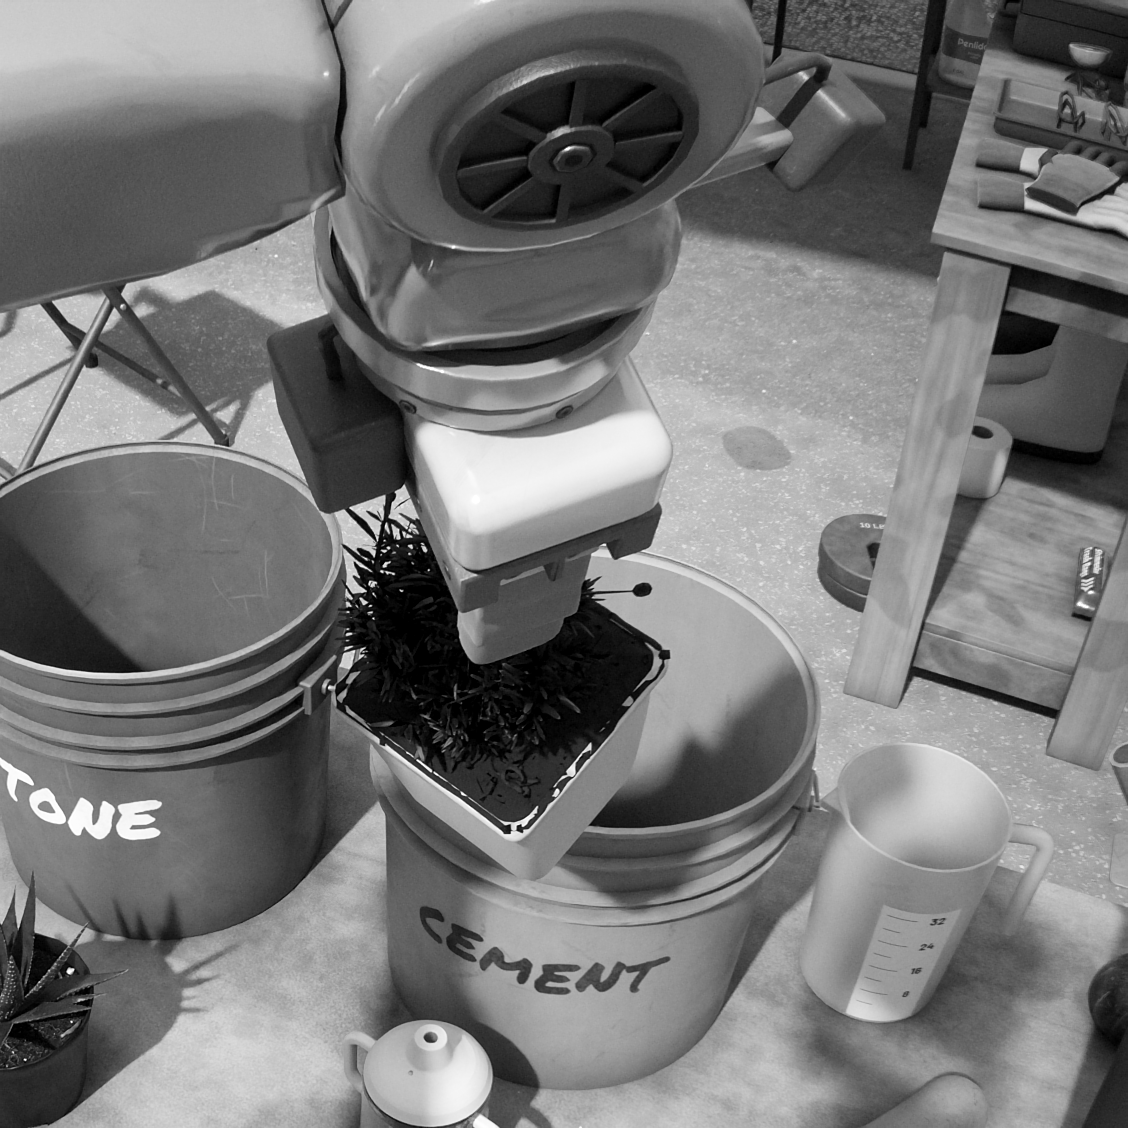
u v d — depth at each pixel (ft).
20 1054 2.998
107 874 3.371
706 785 3.344
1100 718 7.210
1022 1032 3.188
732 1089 3.147
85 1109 3.206
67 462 3.489
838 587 8.368
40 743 3.138
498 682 1.669
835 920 3.124
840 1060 3.177
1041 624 7.477
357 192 0.775
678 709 3.308
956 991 3.279
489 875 2.770
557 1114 3.135
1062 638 7.395
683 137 0.738
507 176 0.758
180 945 3.498
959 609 7.579
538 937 2.852
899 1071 3.146
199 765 3.142
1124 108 6.980
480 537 1.074
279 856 3.465
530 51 0.674
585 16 0.655
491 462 1.059
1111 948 3.328
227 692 3.010
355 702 1.915
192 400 9.331
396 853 3.069
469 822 1.979
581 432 1.057
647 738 3.409
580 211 0.795
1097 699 7.154
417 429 1.084
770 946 3.402
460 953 3.005
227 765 3.170
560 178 0.756
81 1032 3.024
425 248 0.856
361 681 1.760
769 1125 3.080
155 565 3.713
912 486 6.956
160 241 0.795
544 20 0.655
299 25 0.708
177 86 0.686
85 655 3.829
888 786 3.190
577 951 2.852
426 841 2.839
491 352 0.993
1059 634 7.417
